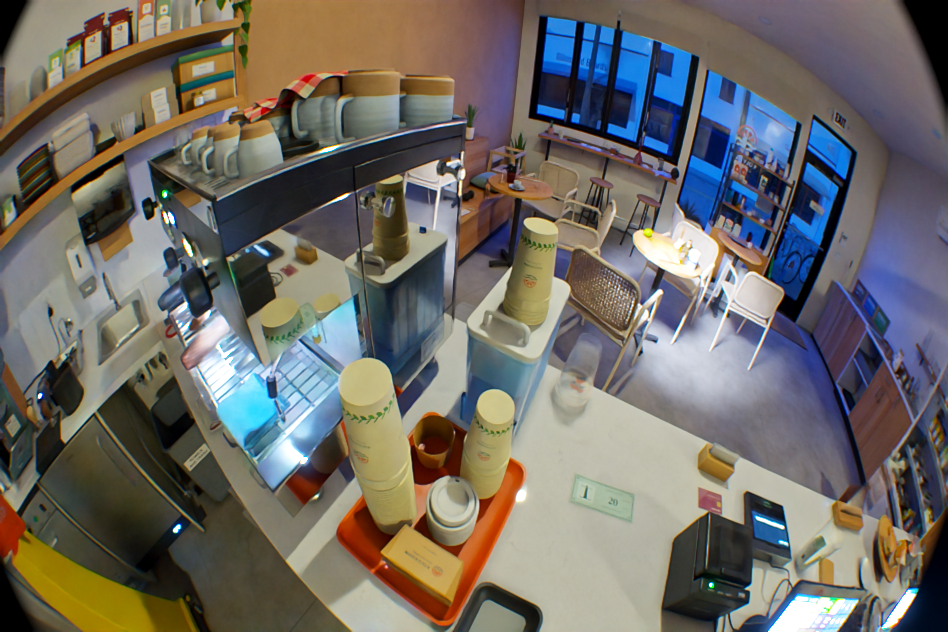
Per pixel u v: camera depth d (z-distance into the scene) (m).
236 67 1.073
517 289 0.541
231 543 1.041
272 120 0.467
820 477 1.241
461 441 0.664
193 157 0.382
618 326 1.717
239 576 0.940
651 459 0.641
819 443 1.484
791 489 0.502
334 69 1.633
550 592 0.438
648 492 0.578
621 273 1.542
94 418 0.496
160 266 1.064
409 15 1.941
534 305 0.544
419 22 2.062
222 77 0.911
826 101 1.549
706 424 1.790
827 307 2.409
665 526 0.513
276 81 1.329
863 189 1.525
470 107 3.060
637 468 0.625
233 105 0.975
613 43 3.128
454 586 0.392
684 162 3.287
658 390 2.031
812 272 2.613
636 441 0.681
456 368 0.827
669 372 2.172
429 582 0.394
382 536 0.496
